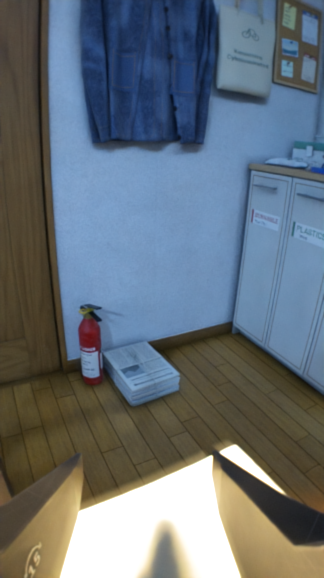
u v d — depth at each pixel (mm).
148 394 1291
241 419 1224
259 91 1254
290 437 1140
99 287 1359
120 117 1087
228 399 1326
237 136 1369
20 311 1264
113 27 921
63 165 1110
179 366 1518
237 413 1253
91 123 1059
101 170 1177
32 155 1064
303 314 1313
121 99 1066
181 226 1422
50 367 1416
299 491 933
